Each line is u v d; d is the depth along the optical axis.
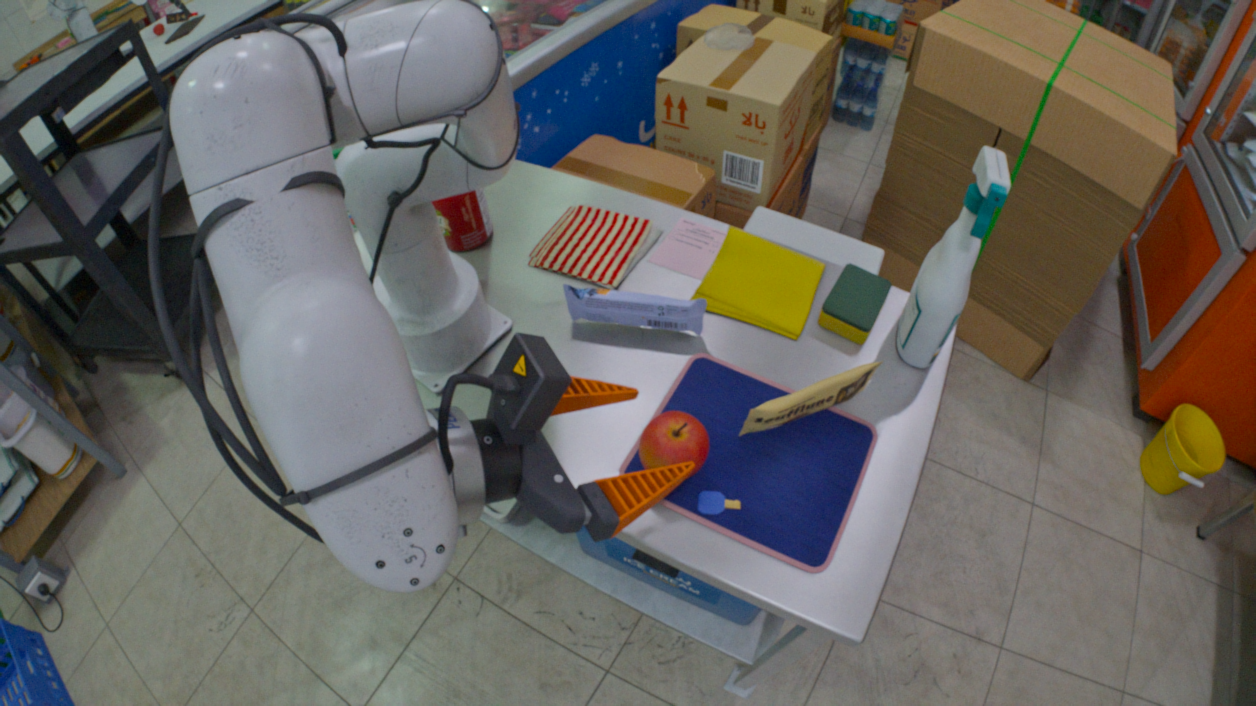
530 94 1.113
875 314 0.654
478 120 0.346
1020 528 1.220
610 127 1.453
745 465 0.578
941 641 1.080
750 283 0.723
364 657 1.106
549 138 1.239
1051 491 1.269
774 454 0.584
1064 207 1.106
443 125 0.475
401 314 0.610
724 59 1.235
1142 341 1.352
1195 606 0.998
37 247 1.060
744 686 1.013
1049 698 0.951
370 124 0.303
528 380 0.331
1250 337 0.950
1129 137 0.882
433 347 0.619
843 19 2.021
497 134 0.388
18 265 2.177
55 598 1.076
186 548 1.243
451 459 0.313
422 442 0.254
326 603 1.181
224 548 1.251
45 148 1.363
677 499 0.559
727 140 1.222
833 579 0.502
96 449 1.257
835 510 0.542
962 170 1.268
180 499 1.334
